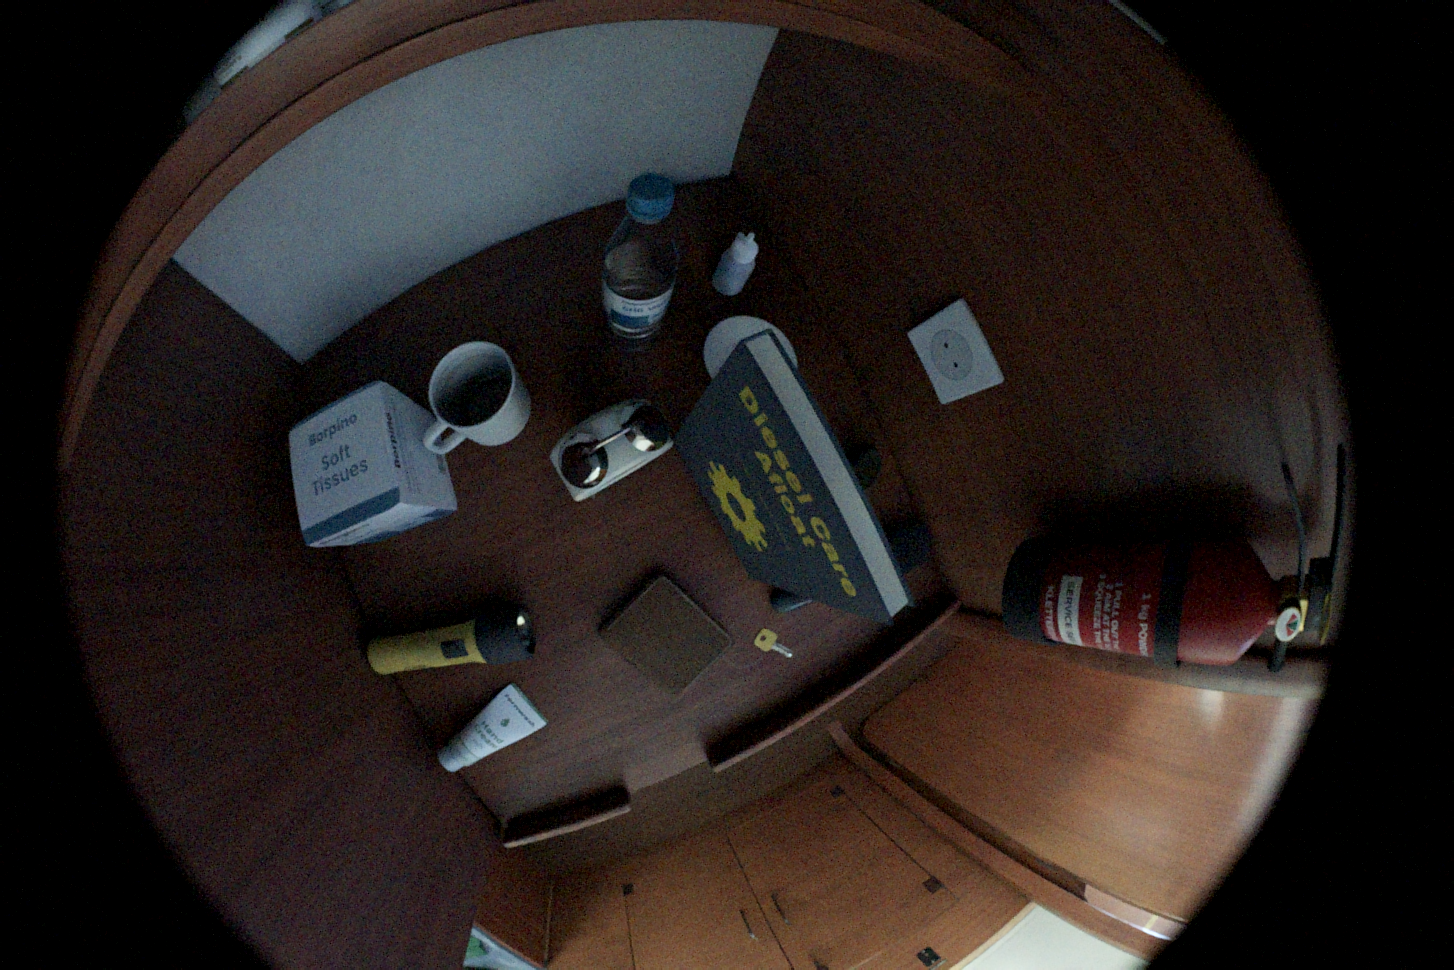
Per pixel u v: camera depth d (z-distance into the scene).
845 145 0.288
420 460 0.299
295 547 0.252
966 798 0.742
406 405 0.293
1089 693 0.756
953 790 0.799
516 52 0.166
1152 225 0.093
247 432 0.209
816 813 1.051
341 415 0.236
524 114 0.246
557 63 0.200
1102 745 0.559
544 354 0.399
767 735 0.384
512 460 0.384
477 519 0.371
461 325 0.380
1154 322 0.130
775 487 0.244
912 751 1.056
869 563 0.196
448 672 0.347
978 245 0.240
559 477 0.393
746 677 0.416
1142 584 0.151
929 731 1.102
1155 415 0.156
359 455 0.239
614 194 0.426
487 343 0.303
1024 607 0.251
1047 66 0.074
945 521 0.439
